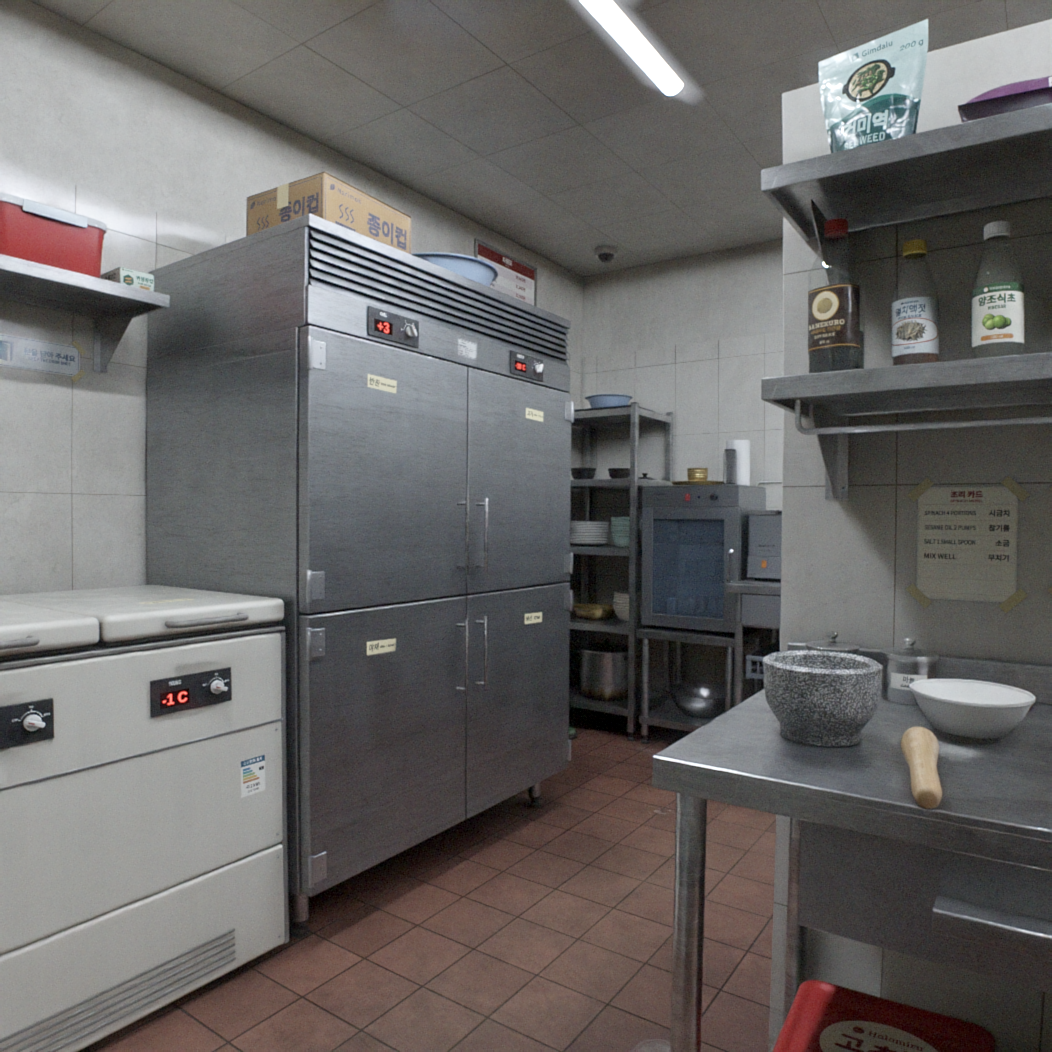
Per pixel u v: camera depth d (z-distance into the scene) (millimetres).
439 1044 1586
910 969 1289
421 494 2221
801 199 1249
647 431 4280
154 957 1619
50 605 1702
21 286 1953
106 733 1535
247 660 1815
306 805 1901
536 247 4000
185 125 2406
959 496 1242
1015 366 978
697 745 955
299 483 1899
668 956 1923
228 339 2068
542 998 1749
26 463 2045
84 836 1497
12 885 1384
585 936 2020
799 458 1394
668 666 4174
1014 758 892
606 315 4420
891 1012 1075
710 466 4070
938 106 1249
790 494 1404
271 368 1959
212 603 1775
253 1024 1636
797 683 939
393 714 2138
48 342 2082
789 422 1404
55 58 2068
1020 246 1186
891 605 1306
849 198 1240
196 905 1704
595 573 4483
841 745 944
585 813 2883
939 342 1257
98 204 2187
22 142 2008
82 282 1895
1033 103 982
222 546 2092
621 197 3355
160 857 1632
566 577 2898
